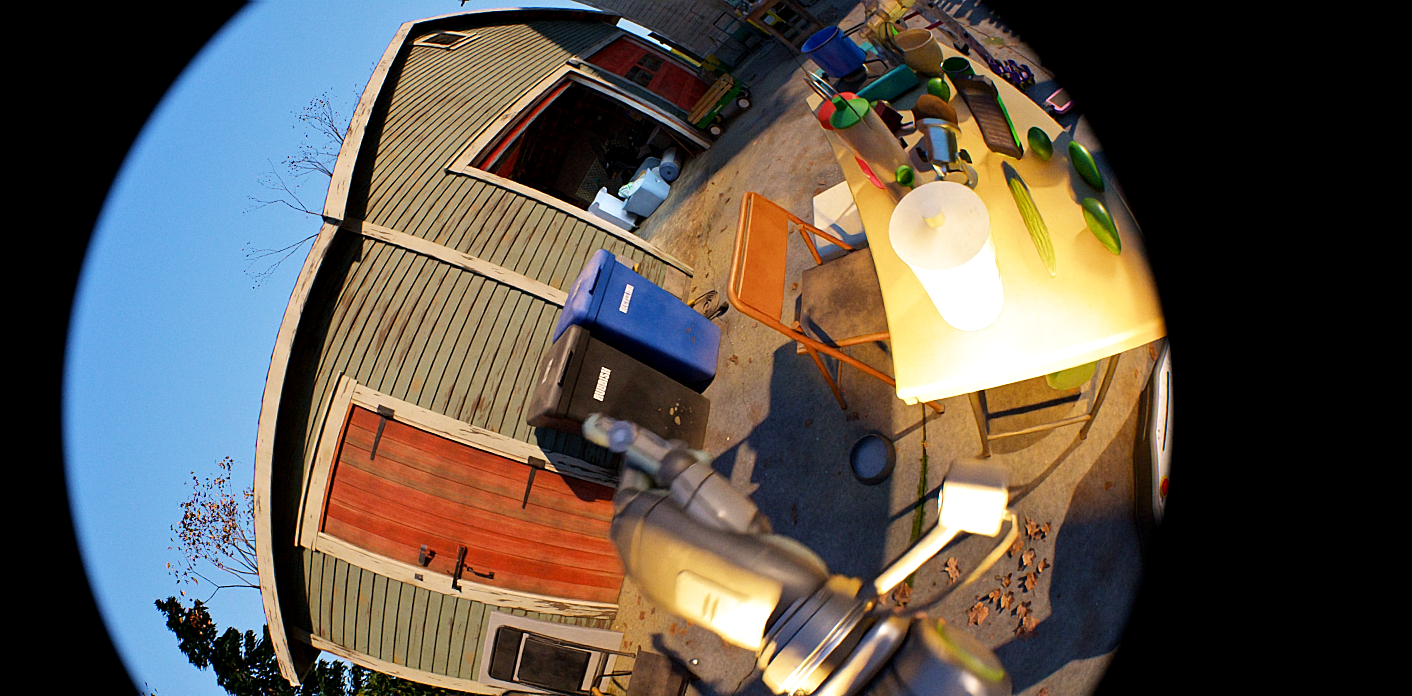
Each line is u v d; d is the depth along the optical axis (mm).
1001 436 450
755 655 1062
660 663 1422
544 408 1472
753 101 2667
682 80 3854
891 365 985
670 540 159
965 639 58
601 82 2789
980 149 189
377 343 1673
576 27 2939
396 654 1421
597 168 7204
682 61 3847
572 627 1812
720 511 156
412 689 1421
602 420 225
